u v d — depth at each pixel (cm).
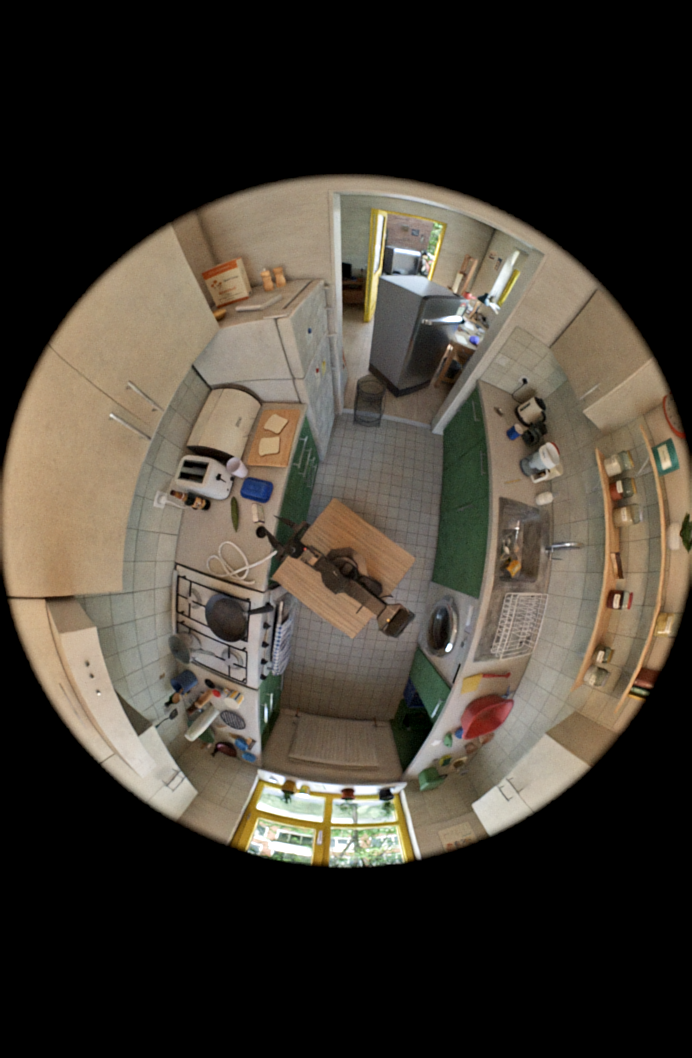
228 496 95.9
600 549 52.2
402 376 168.3
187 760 42.0
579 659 43.0
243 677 83.2
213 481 80.3
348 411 200.4
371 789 58.2
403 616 55.7
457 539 135.7
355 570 77.0
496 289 97.1
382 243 99.0
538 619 85.9
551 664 61.7
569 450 78.0
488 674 80.8
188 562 91.0
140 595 63.3
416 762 70.9
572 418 69.8
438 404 203.8
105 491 28.1
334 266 49.0
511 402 106.6
